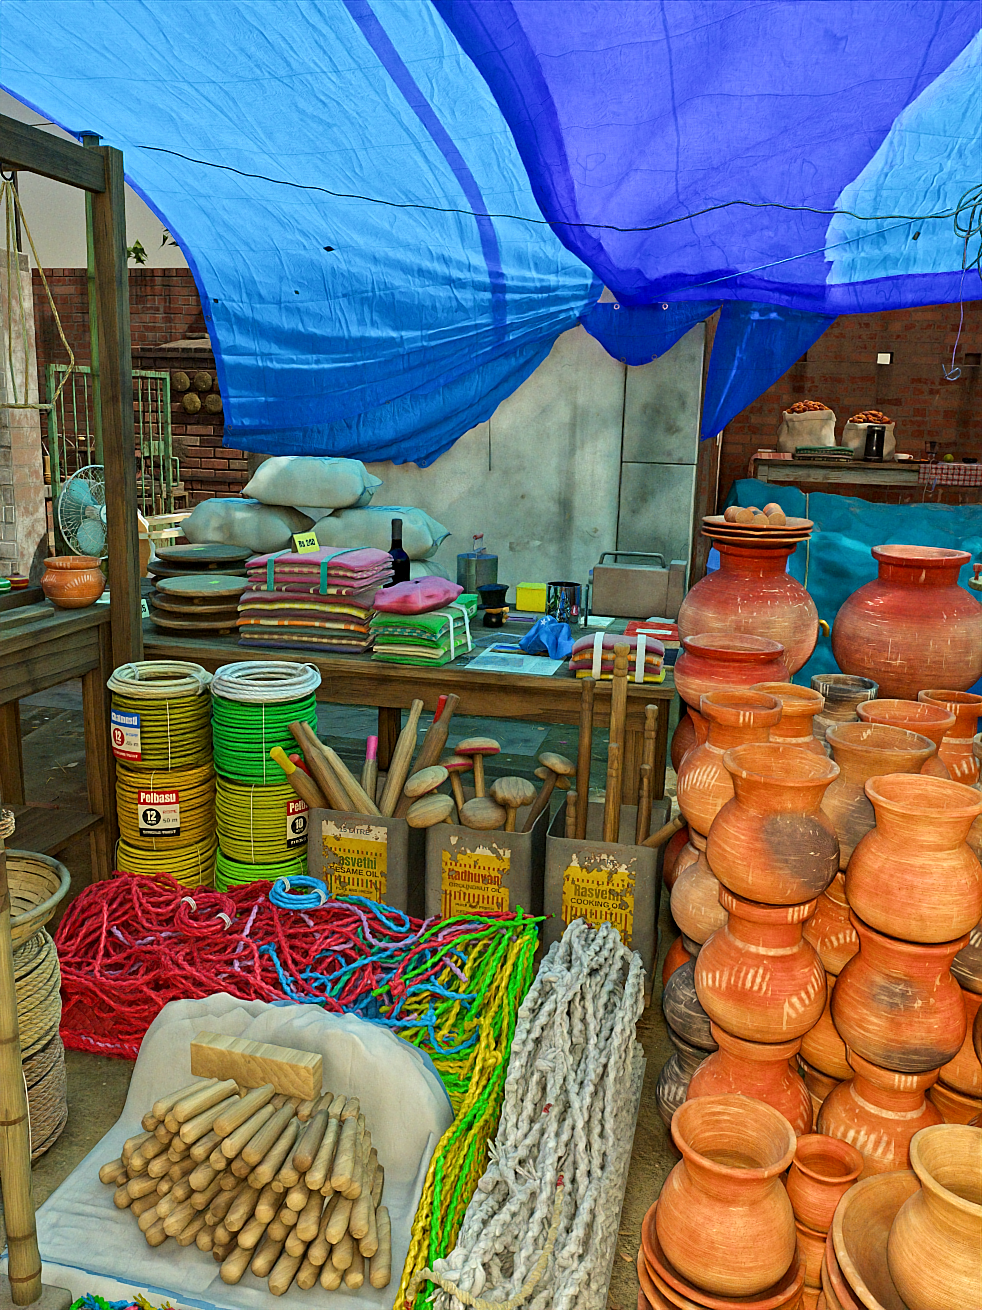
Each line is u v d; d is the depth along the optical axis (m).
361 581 2.642
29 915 1.744
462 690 2.556
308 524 3.432
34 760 3.934
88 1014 2.209
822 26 2.317
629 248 3.552
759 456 7.840
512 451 4.489
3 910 1.359
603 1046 1.903
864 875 1.520
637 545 4.430
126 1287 1.580
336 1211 1.634
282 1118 1.717
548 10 2.202
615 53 2.364
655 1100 2.088
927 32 2.303
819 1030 1.785
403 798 2.378
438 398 4.414
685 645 2.168
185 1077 1.946
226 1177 1.660
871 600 2.452
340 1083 1.848
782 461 7.748
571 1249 1.455
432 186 3.476
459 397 4.397
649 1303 1.482
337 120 3.015
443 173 3.371
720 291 3.958
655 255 3.751
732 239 3.616
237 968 2.137
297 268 4.115
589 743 2.341
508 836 2.239
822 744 2.106
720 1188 1.360
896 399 9.185
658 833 2.155
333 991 2.109
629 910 2.207
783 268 3.757
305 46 2.612
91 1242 1.684
